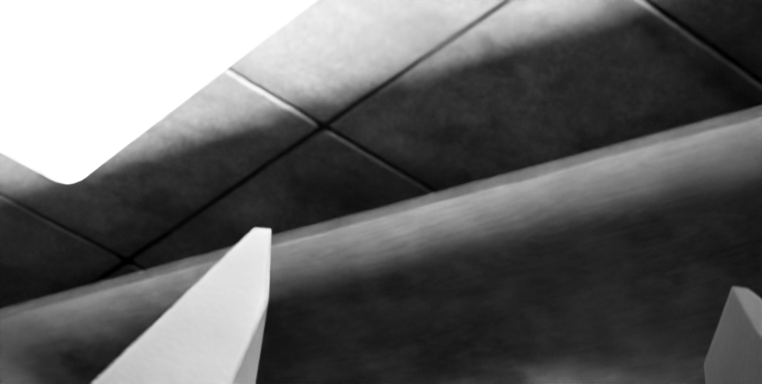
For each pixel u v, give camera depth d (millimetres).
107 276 1774
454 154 1563
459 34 1443
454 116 1522
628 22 1410
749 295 168
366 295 1450
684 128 1259
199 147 1593
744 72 1443
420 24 1434
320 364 1542
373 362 1530
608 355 1484
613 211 1329
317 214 1655
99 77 308
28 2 295
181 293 1476
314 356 1532
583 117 1506
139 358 136
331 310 1473
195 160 1609
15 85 312
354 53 1472
